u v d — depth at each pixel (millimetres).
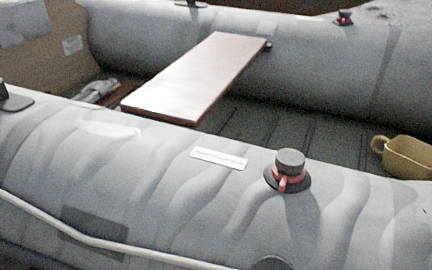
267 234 486
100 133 637
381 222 475
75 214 570
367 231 468
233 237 494
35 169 609
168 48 1404
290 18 1306
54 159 609
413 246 450
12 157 628
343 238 467
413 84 1098
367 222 476
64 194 583
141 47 1450
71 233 556
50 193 590
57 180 592
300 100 1316
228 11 1379
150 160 581
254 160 579
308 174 544
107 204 558
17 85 1268
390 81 1137
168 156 584
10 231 631
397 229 466
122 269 555
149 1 1485
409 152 1106
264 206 506
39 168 608
